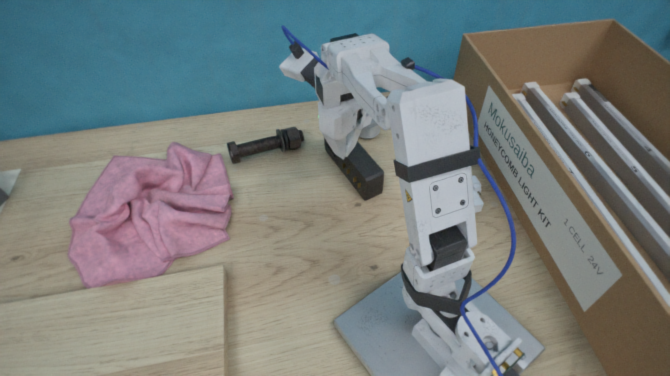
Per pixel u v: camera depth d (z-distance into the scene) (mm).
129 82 622
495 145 563
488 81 556
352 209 544
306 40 627
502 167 553
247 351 422
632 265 350
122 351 405
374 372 391
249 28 595
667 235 506
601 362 408
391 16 623
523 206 514
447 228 333
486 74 558
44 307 436
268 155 613
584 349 419
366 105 336
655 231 481
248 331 436
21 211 546
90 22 546
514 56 657
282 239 513
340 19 611
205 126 659
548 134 597
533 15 668
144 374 390
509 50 646
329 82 422
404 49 672
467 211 322
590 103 665
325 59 413
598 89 692
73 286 472
